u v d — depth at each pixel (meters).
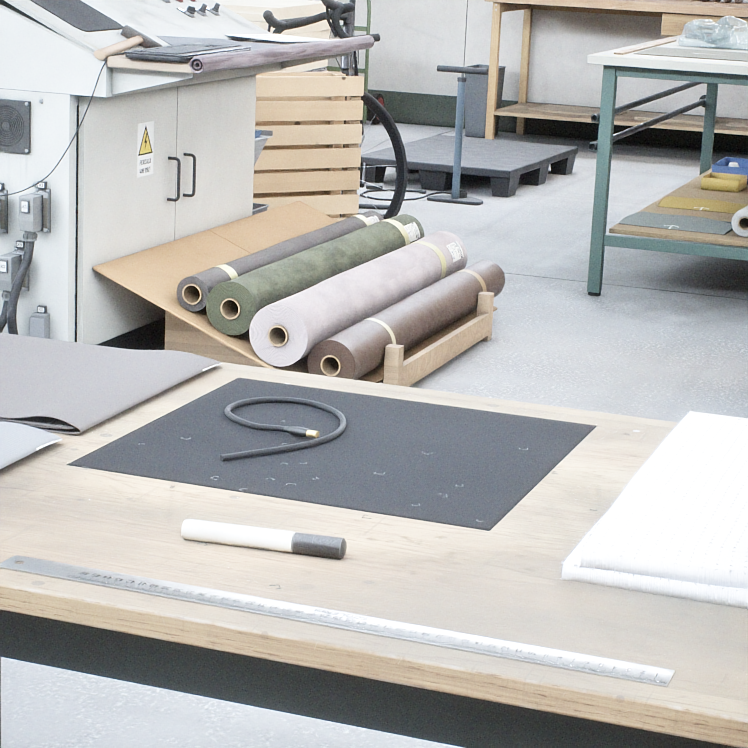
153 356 2.134
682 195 7.665
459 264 6.135
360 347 5.009
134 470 1.747
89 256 5.084
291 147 7.109
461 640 1.370
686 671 1.335
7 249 5.075
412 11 11.931
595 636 1.392
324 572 1.501
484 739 1.379
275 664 1.427
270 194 7.109
